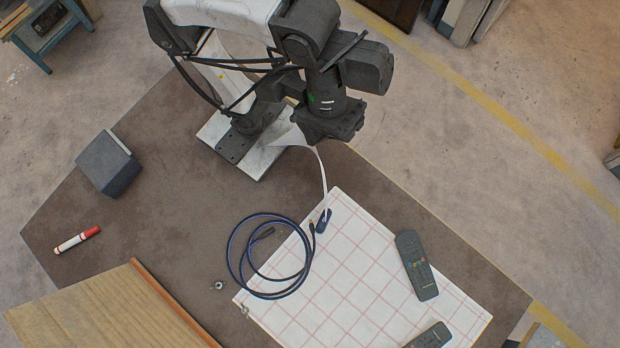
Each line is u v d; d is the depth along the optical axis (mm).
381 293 825
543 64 1881
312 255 844
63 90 1944
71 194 920
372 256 850
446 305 811
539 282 1557
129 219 896
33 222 901
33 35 1874
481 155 1743
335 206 887
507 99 1824
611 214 1625
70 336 598
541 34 1940
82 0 1888
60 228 895
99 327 655
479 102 1823
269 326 814
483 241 1627
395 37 1948
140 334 703
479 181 1707
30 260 1670
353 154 923
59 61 2006
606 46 1914
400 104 1833
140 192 915
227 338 809
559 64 1880
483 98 1829
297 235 871
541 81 1850
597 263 1561
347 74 490
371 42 467
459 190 1699
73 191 922
